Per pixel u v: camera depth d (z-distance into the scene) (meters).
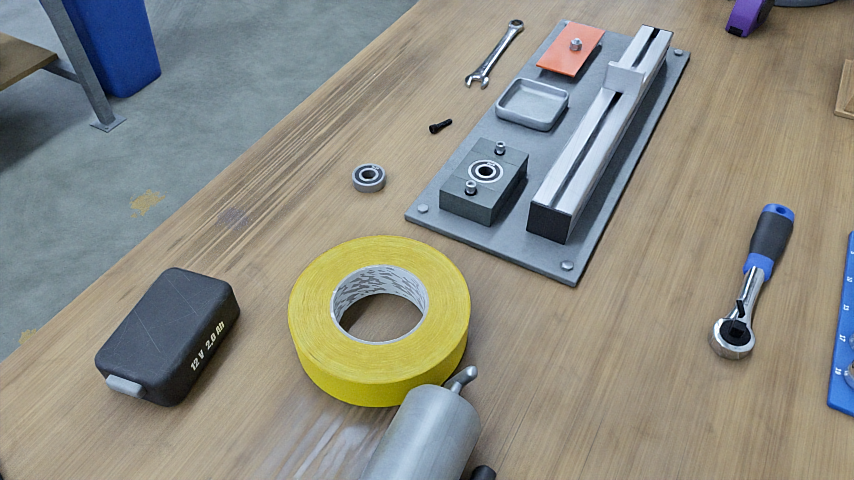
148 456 0.460
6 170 2.016
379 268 0.534
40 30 2.602
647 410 0.485
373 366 0.467
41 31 2.596
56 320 0.541
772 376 0.505
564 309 0.549
